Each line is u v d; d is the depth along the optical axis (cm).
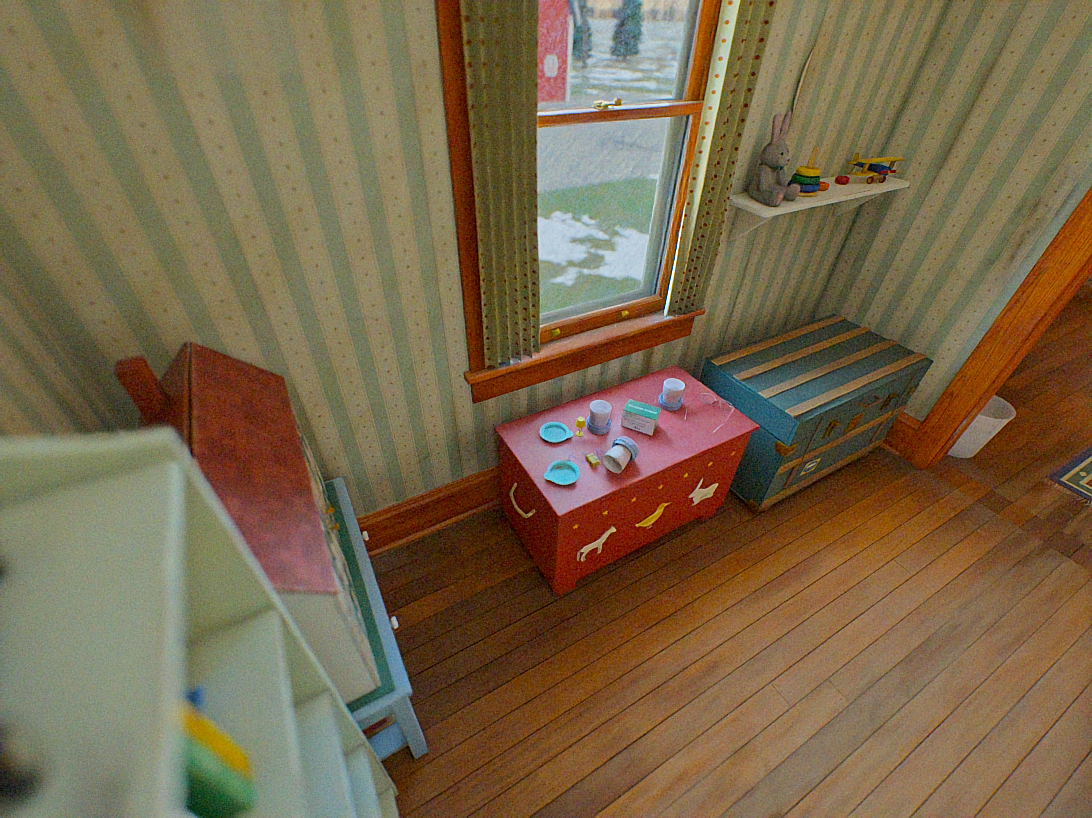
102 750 29.8
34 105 85.5
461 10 102.2
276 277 119.4
